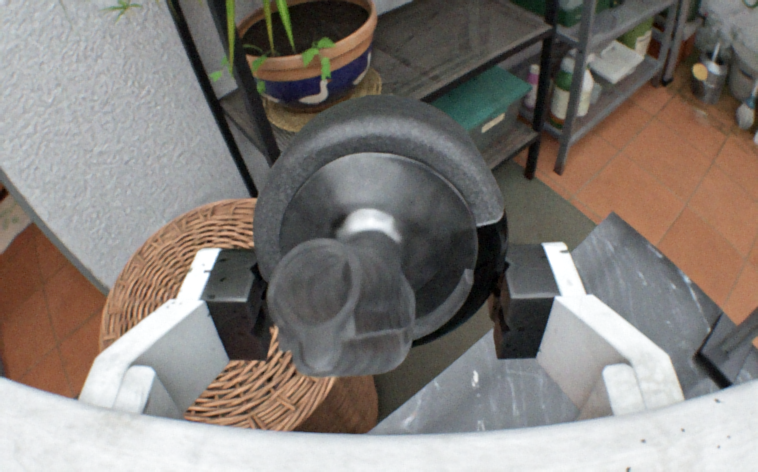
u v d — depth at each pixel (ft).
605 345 0.226
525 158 5.174
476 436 0.166
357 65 2.613
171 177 3.509
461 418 1.242
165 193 3.566
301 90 2.581
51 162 2.643
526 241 4.542
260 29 2.744
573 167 5.026
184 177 3.603
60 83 2.351
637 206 4.622
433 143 0.241
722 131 5.152
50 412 0.166
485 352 1.345
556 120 4.629
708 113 5.377
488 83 4.091
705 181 4.696
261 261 0.277
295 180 0.253
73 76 2.394
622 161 5.005
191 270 0.289
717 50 4.839
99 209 3.188
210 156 3.653
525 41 3.240
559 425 0.167
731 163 4.807
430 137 0.241
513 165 5.114
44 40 2.061
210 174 3.769
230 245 2.487
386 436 0.171
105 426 0.165
